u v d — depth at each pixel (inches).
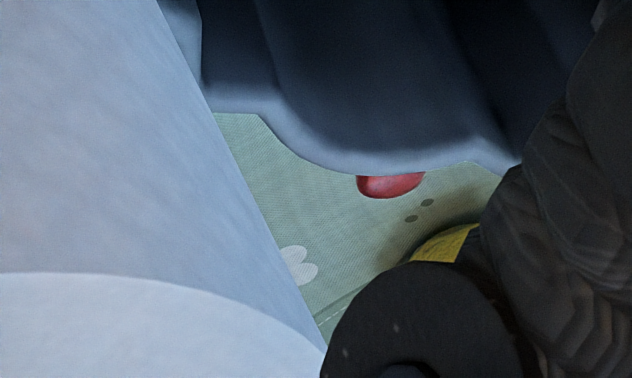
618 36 2.53
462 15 17.54
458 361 2.69
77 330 6.67
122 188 6.94
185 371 7.19
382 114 16.12
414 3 16.98
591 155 2.54
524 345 2.60
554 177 2.59
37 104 7.00
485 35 17.38
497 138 16.62
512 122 16.92
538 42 17.19
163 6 13.31
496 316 2.63
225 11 14.91
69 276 6.40
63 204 6.64
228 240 7.31
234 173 8.12
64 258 6.43
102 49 7.65
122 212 6.82
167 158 7.38
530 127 16.84
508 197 2.69
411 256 23.91
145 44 8.10
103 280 6.50
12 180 6.60
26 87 7.04
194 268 6.88
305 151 15.24
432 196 23.68
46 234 6.48
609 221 2.48
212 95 14.27
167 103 7.81
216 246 7.16
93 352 6.83
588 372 2.55
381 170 15.88
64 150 6.89
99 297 6.57
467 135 16.18
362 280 24.54
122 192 6.92
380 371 2.84
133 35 8.04
